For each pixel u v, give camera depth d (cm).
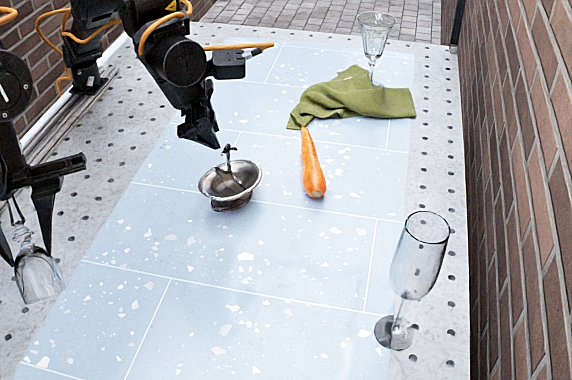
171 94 77.2
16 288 81.1
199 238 89.0
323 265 84.5
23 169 50.4
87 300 79.4
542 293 62.3
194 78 70.4
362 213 93.1
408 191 97.3
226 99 120.7
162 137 110.3
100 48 112.0
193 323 76.5
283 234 89.6
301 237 89.0
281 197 96.3
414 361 72.8
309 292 80.6
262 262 85.1
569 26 65.5
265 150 106.6
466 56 180.0
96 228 91.0
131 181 100.0
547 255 63.0
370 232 89.7
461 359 71.4
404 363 71.3
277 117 115.1
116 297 79.9
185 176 100.9
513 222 83.1
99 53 113.6
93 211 94.2
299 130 111.5
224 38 144.0
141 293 80.5
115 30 250.8
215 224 91.4
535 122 78.1
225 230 90.4
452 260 84.9
